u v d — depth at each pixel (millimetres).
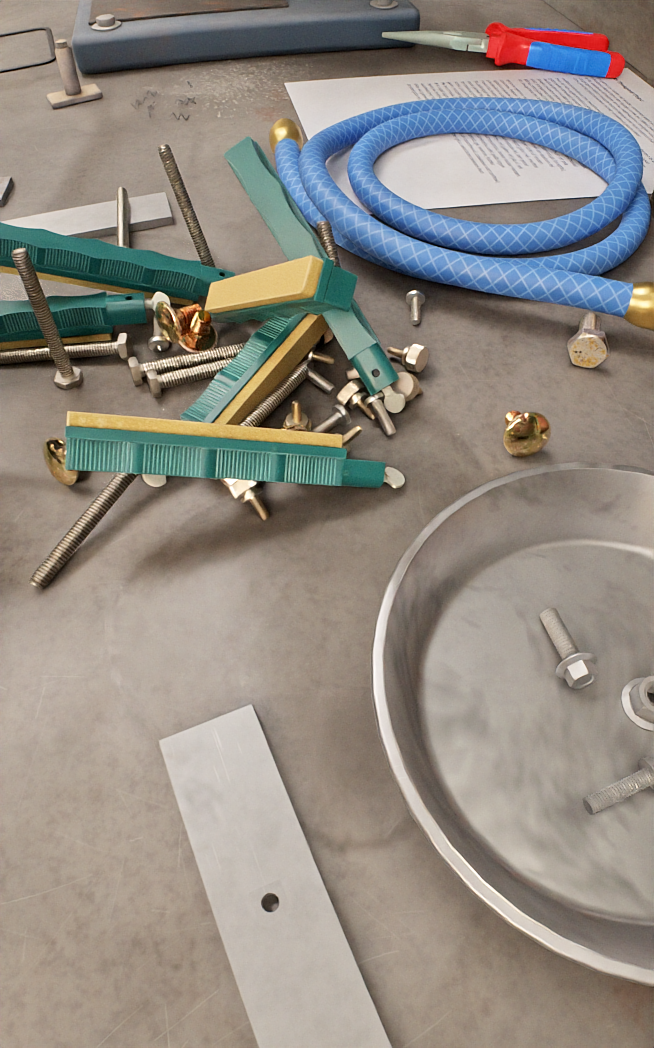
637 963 135
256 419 266
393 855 184
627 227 347
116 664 218
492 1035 159
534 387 295
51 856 183
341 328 265
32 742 202
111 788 194
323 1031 155
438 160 417
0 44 568
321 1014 158
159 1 524
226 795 189
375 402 275
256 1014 158
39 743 202
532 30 519
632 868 168
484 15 605
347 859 184
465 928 173
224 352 297
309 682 215
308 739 204
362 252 341
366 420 282
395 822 190
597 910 163
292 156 384
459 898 178
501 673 201
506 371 301
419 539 199
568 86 498
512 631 209
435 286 338
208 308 288
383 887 180
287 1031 155
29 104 480
